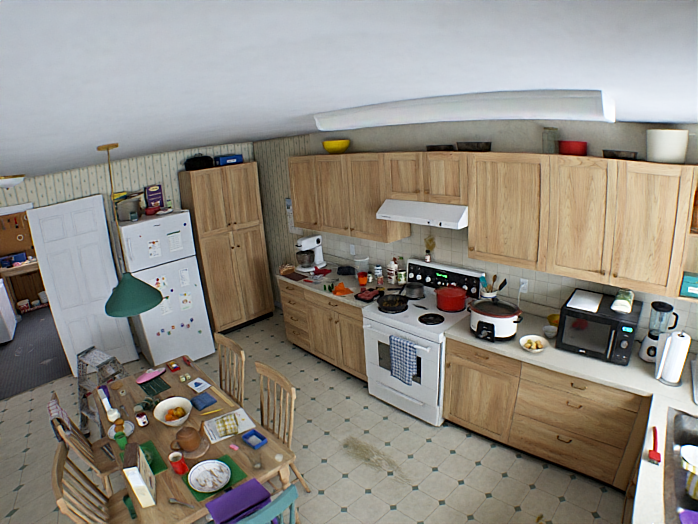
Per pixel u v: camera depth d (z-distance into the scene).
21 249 5.697
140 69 0.465
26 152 1.112
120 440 1.706
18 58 0.320
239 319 4.812
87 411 2.657
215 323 4.564
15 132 0.710
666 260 1.733
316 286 3.707
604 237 1.994
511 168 2.350
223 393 2.330
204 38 0.395
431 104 1.282
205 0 0.281
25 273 5.810
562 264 2.243
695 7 0.309
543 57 0.568
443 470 2.453
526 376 2.283
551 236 2.252
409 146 3.264
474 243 2.682
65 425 1.747
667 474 1.184
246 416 2.104
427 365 2.786
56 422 1.673
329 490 2.350
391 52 0.583
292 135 4.299
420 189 2.908
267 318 5.193
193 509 1.400
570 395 2.067
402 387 3.039
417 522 2.024
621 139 2.012
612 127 2.035
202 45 0.422
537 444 2.298
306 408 3.289
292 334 4.249
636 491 1.140
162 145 2.637
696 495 1.191
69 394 3.300
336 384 3.638
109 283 3.779
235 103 1.040
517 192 2.362
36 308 5.643
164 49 0.401
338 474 2.501
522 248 2.429
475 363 2.563
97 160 2.840
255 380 3.746
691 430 1.440
